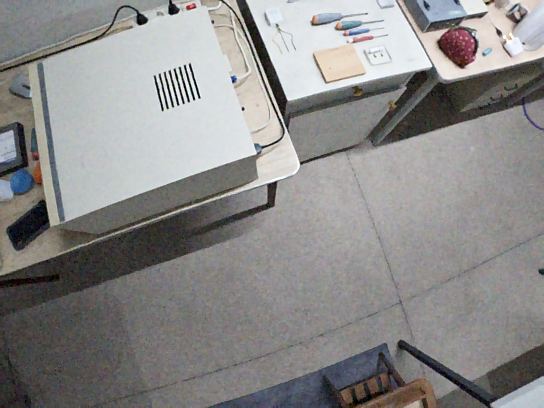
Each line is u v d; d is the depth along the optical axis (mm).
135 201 580
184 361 1360
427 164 1572
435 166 1573
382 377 1230
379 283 1460
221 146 566
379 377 1241
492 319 1453
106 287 1396
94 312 1373
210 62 595
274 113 786
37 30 742
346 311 1432
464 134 1615
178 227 1461
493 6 896
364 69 783
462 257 1499
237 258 1450
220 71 592
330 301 1437
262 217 1487
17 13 681
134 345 1359
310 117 958
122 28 815
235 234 1468
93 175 547
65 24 759
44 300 1367
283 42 802
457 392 1385
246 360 1375
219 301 1414
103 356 1341
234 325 1400
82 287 1389
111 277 1405
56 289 1379
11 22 696
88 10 748
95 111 568
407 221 1516
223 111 578
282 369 1376
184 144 564
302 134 1091
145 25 606
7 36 725
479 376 1402
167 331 1379
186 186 610
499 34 869
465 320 1447
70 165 548
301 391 1356
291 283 1443
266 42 800
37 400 1287
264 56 907
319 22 800
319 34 813
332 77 774
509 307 1467
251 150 567
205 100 580
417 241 1502
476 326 1444
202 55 597
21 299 1360
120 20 812
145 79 583
